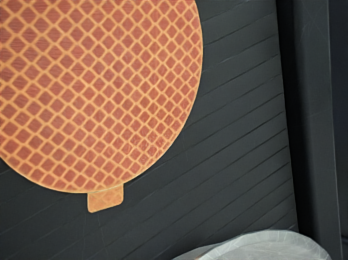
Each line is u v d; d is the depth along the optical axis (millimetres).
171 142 163
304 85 187
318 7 179
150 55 149
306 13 176
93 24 135
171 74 156
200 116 170
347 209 354
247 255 195
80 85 137
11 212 135
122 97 146
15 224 137
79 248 152
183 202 174
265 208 206
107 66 141
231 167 185
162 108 157
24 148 132
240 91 179
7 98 126
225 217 192
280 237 166
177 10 151
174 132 163
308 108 192
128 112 149
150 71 150
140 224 165
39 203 140
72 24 131
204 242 187
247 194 195
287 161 207
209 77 166
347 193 347
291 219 219
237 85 176
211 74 167
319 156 205
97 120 143
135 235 164
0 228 135
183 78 159
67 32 131
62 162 140
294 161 209
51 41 129
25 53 125
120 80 144
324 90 195
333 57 307
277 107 194
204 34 161
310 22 179
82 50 135
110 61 141
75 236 151
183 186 173
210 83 168
